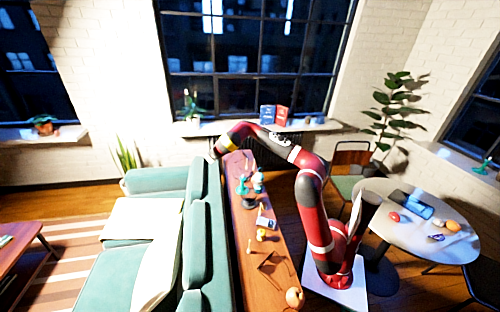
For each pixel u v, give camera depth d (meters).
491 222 1.721
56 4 1.553
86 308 1.064
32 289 1.486
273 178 2.728
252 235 1.172
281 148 0.911
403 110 2.094
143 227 1.483
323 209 0.765
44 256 1.541
